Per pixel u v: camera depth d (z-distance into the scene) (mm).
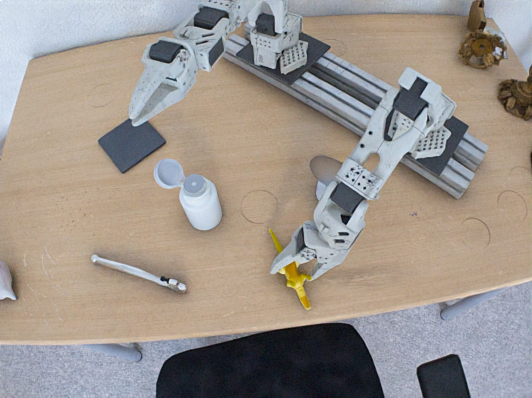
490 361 1224
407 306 600
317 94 731
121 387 1214
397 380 1216
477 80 806
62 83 818
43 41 851
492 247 635
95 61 844
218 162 715
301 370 813
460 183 645
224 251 642
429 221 659
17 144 747
